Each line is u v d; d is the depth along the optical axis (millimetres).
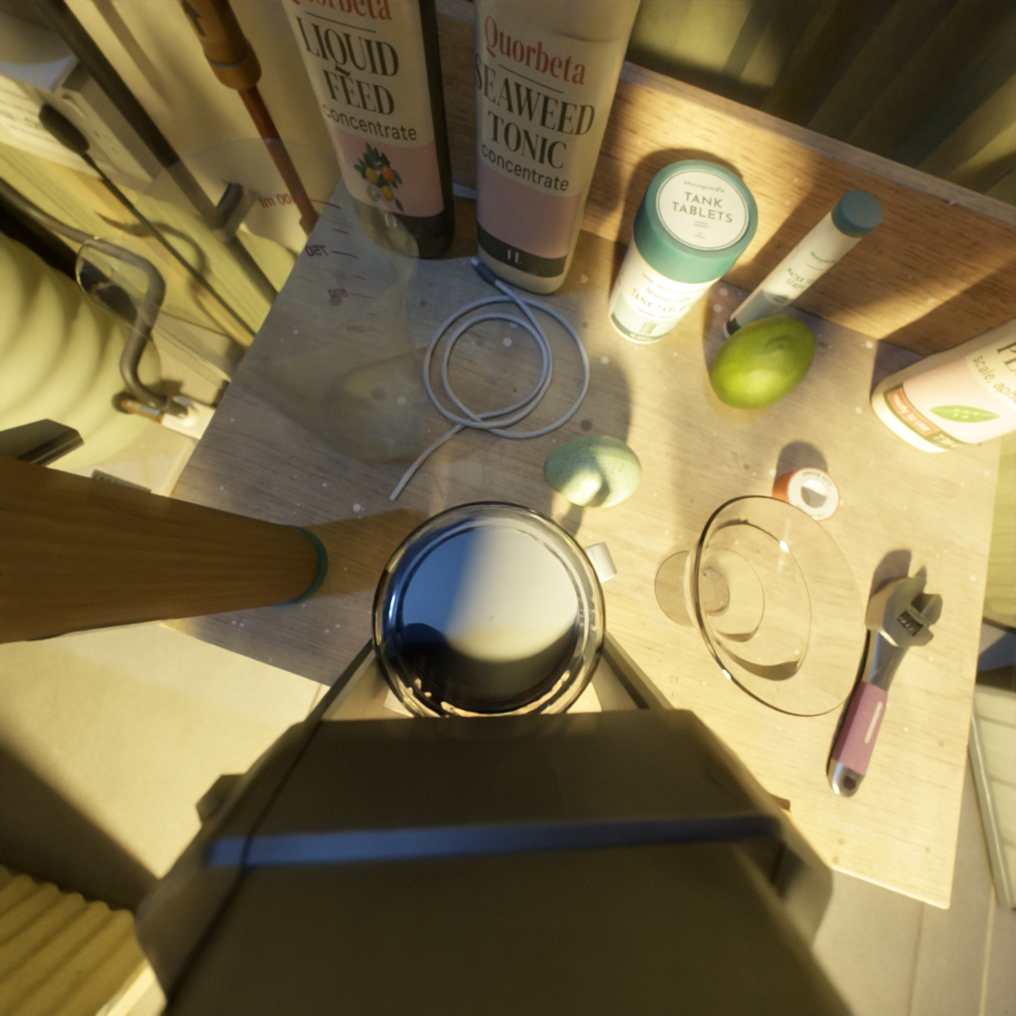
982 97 253
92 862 939
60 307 818
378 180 250
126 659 1020
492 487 281
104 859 942
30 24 372
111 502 118
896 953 1027
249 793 53
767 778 260
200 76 367
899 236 252
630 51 299
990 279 257
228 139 423
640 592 275
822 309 317
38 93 402
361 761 59
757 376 247
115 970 784
